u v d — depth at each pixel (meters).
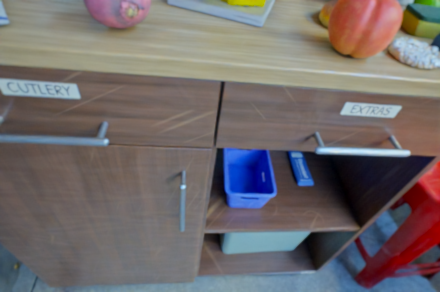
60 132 0.371
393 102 0.378
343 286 1.007
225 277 0.973
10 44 0.275
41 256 0.654
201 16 0.388
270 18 0.418
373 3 0.309
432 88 0.357
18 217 0.519
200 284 0.945
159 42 0.319
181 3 0.394
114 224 0.567
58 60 0.289
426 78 0.350
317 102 0.367
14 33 0.289
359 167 0.736
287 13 0.444
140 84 0.326
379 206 0.654
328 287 0.997
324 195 0.781
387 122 0.406
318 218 0.725
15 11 0.322
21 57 0.284
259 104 0.362
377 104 0.378
